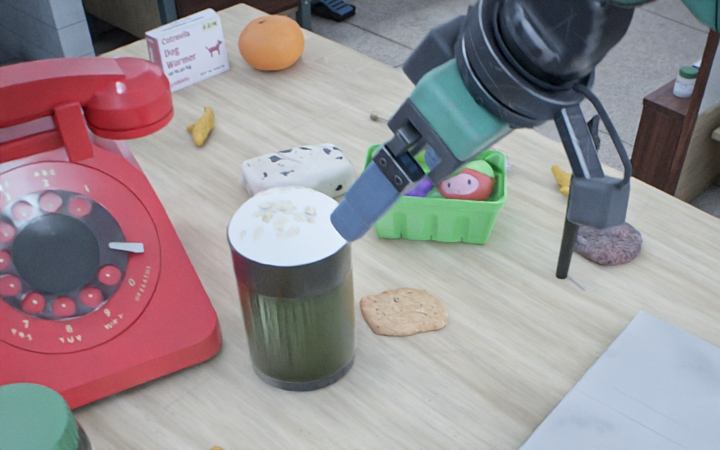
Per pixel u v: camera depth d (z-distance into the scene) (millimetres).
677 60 2822
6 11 2336
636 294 612
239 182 695
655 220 678
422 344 568
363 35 2854
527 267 629
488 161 645
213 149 730
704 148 2070
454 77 313
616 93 2625
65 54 2230
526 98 300
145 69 509
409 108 321
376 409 527
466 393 539
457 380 547
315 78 827
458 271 623
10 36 2420
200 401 527
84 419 514
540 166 727
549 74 299
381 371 550
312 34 899
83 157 518
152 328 518
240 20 922
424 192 621
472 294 605
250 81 820
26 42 2361
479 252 639
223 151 728
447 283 613
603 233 641
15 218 500
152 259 524
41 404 410
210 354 541
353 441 509
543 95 300
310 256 452
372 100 798
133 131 515
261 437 509
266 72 834
